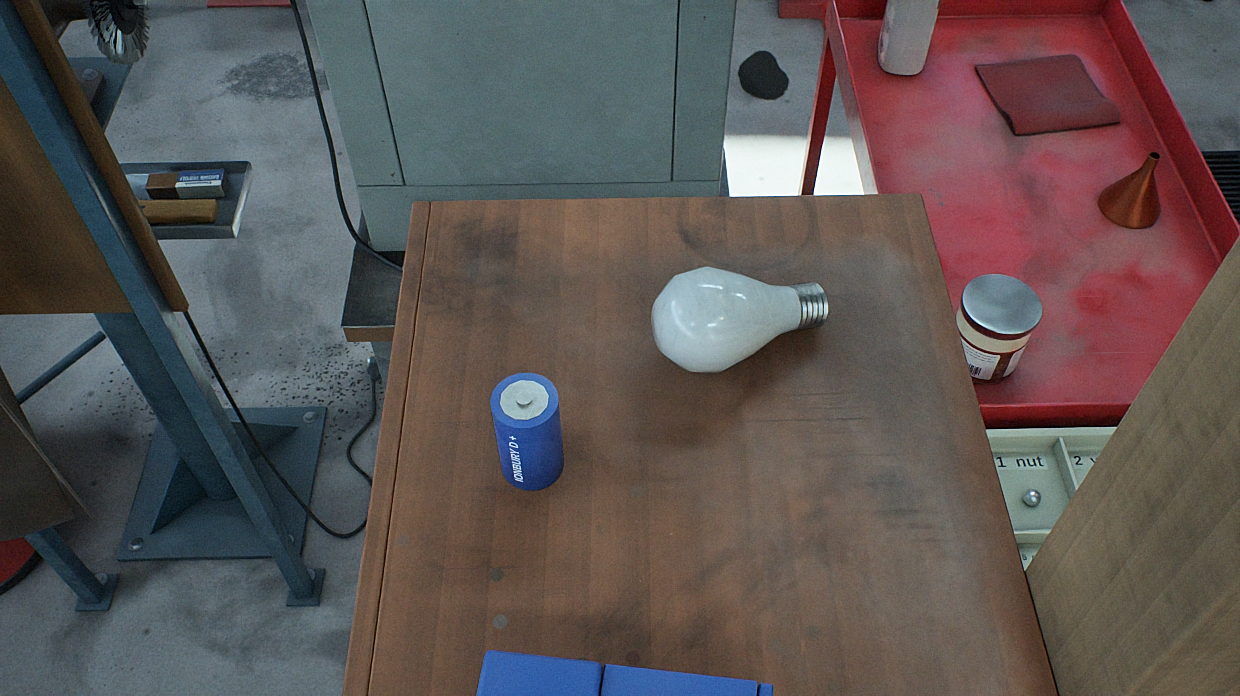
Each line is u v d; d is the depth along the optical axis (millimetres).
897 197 700
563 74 1171
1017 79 1623
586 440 583
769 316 589
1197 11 3084
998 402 1264
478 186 1298
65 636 1916
